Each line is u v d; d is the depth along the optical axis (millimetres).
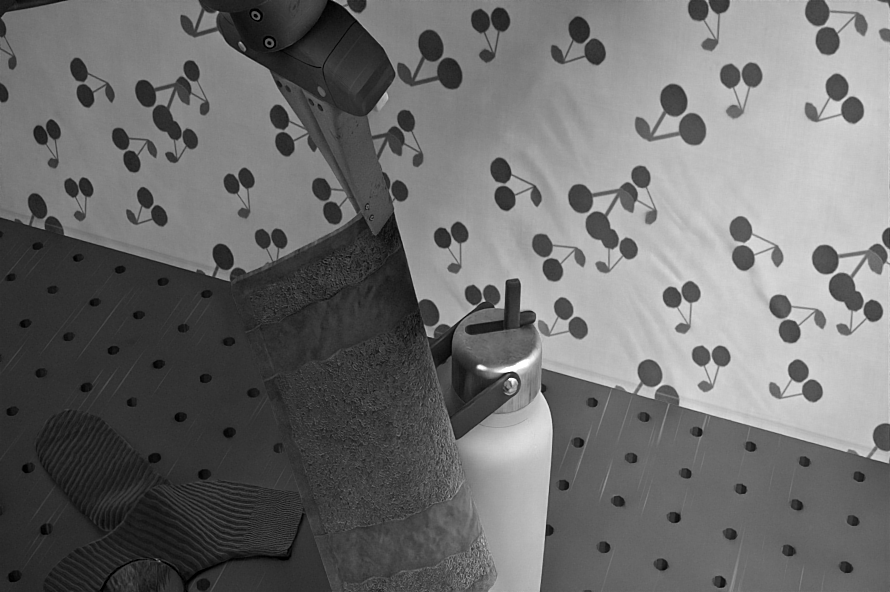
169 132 1497
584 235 1381
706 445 1382
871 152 1250
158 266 1566
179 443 1369
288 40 839
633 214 1354
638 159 1330
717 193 1316
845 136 1252
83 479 1323
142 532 1263
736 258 1336
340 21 841
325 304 982
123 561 1254
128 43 1470
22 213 1612
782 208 1300
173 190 1526
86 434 1367
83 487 1316
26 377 1432
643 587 1252
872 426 1358
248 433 1381
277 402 1018
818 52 1230
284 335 992
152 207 1545
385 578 1061
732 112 1280
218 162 1491
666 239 1353
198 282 1547
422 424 1015
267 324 987
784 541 1293
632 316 1399
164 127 1497
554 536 1294
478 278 1441
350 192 946
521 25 1315
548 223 1389
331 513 1052
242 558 1267
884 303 1303
